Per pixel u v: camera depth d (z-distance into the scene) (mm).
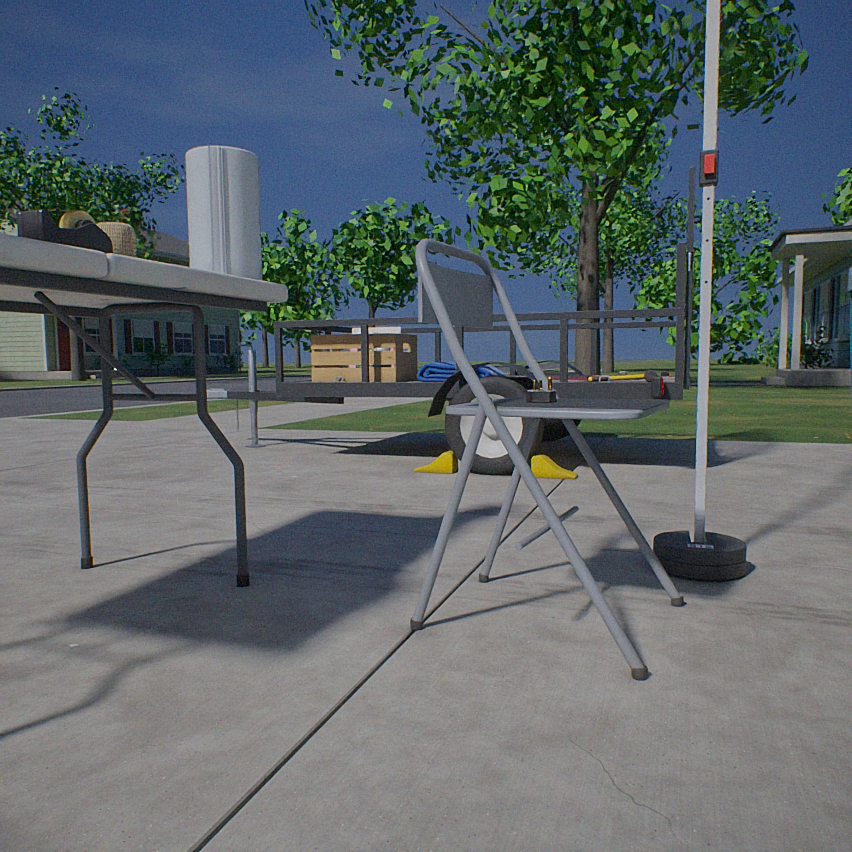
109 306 1818
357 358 3883
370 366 4136
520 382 3457
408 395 3695
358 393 3791
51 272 1179
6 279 1114
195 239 1689
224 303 1642
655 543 1851
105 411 1852
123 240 1362
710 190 1754
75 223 1248
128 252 1372
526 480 1300
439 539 1421
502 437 1316
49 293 1529
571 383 3406
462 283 1594
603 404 1408
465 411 1377
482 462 3399
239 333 4471
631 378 3500
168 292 1464
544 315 3420
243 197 1686
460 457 3433
